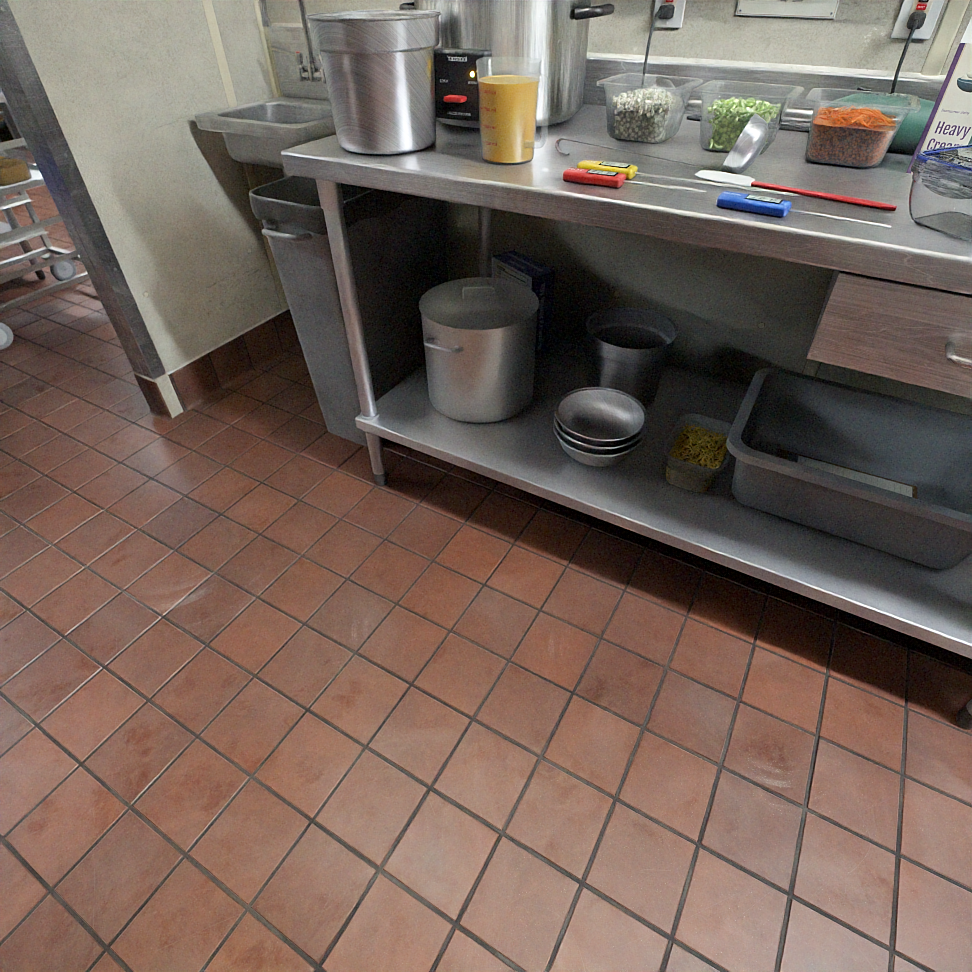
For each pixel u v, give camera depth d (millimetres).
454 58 1115
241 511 1680
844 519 1193
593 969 905
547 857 1022
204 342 2041
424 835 1050
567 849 1031
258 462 1844
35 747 1171
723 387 1663
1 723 1209
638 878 996
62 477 1799
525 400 1587
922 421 1307
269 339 2284
